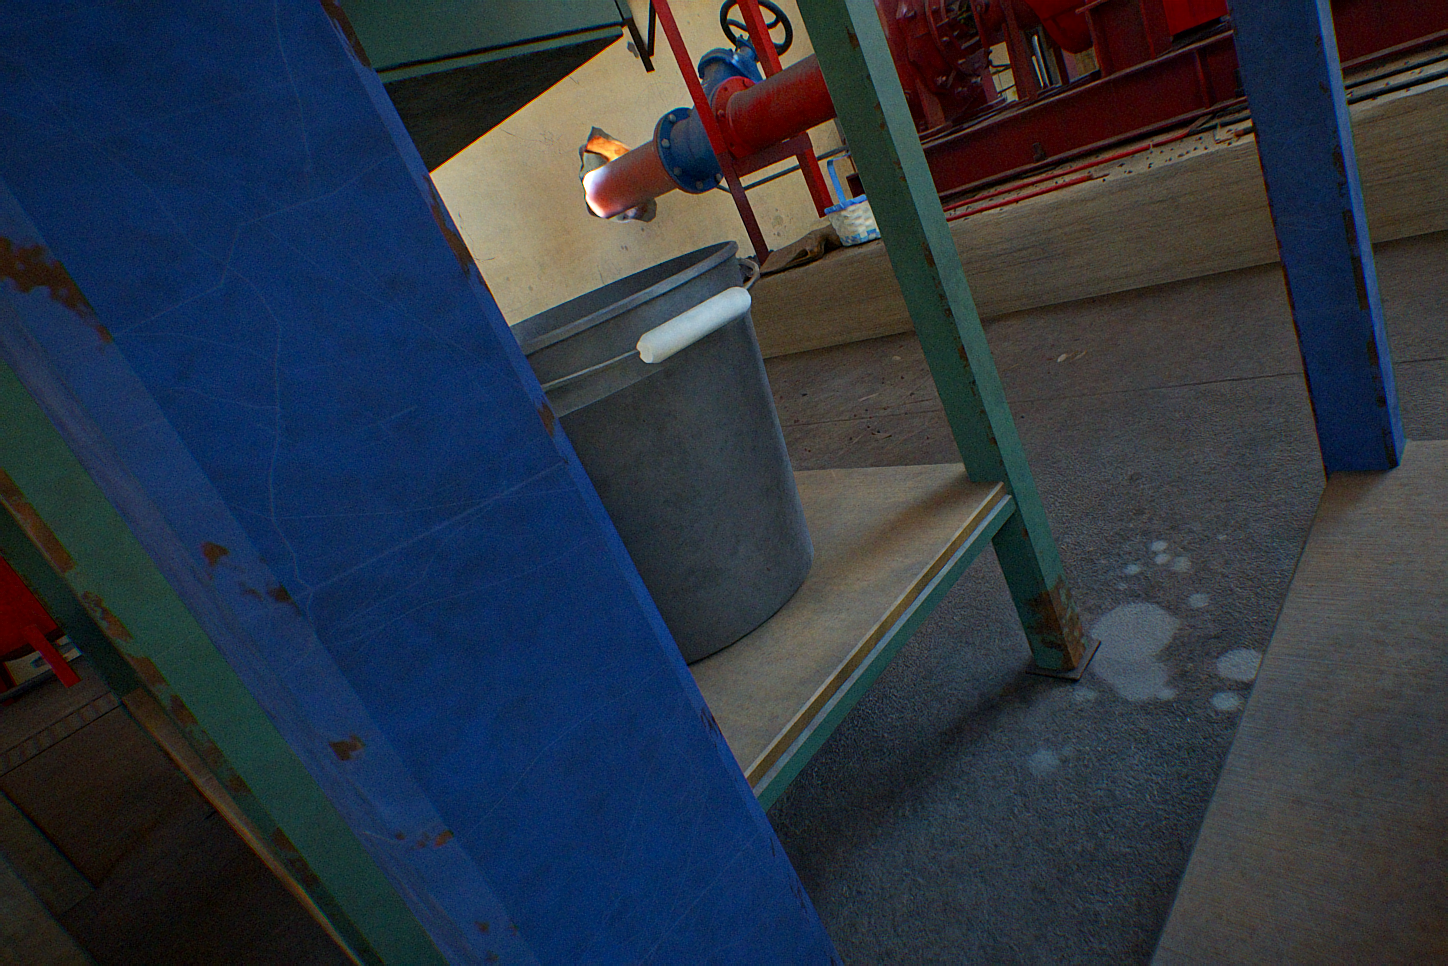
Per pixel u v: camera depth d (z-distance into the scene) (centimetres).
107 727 167.6
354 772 8.9
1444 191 135.6
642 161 351.0
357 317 8.8
